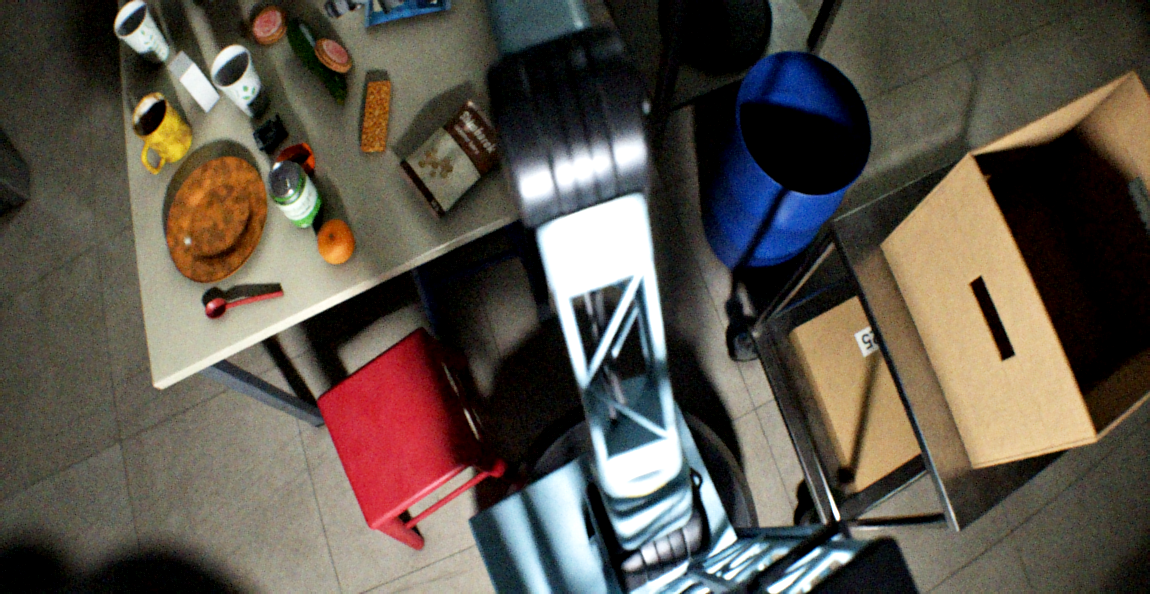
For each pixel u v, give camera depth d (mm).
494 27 526
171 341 1055
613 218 506
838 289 1520
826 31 1612
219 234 1096
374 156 1122
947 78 1938
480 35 1175
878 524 1123
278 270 1077
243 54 1092
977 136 1880
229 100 1174
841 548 573
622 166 470
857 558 494
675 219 1855
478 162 1070
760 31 1679
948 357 870
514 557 931
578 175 468
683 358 1753
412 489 1259
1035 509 1578
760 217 1468
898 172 1860
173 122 1087
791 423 1447
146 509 1714
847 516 1384
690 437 962
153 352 1052
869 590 482
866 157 1335
